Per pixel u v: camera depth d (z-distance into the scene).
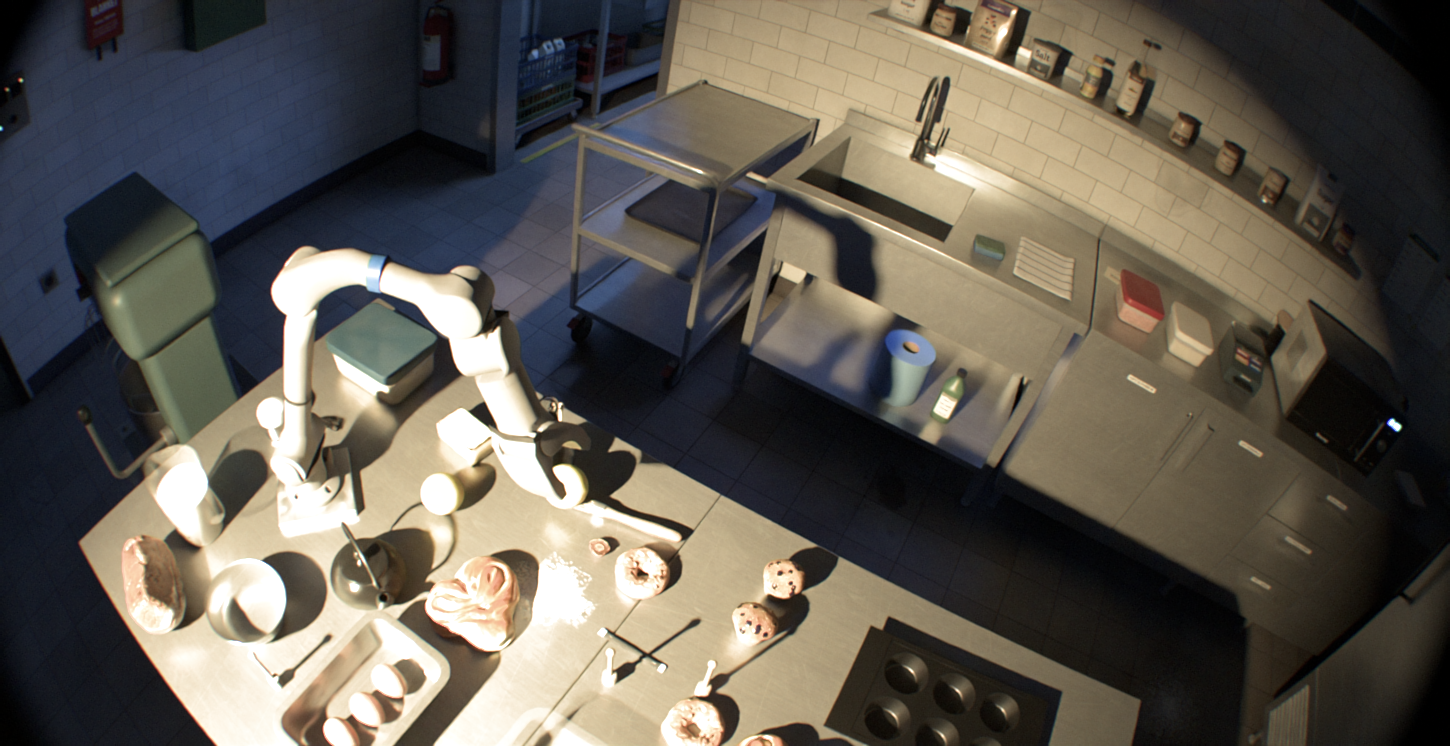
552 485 0.957
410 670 0.915
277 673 0.850
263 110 2.735
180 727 1.386
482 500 1.162
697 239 2.514
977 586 2.257
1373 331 1.803
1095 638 2.138
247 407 1.196
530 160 3.860
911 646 1.046
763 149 2.367
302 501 1.047
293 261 0.780
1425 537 1.449
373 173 3.577
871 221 2.056
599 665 0.987
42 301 1.928
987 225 2.193
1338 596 1.758
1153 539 2.133
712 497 1.248
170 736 1.352
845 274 2.238
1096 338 1.873
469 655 0.957
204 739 1.392
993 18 1.917
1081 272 2.101
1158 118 1.964
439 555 1.069
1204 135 1.907
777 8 2.472
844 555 2.286
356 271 0.772
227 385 1.307
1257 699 1.942
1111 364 1.908
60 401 2.042
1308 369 1.651
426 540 1.083
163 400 1.155
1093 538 2.271
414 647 0.895
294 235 3.076
